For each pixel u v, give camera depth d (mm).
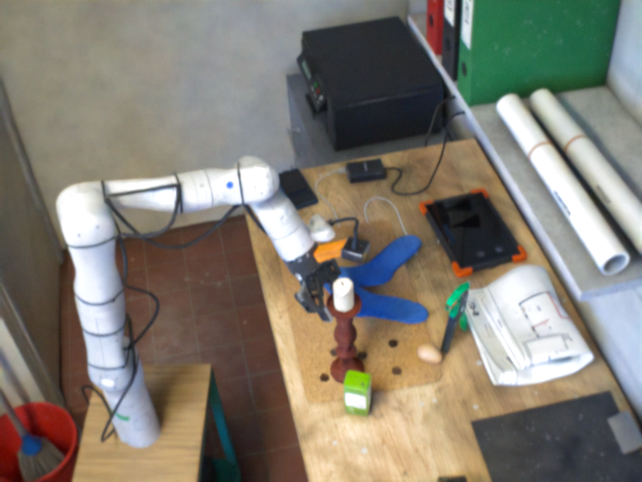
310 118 2641
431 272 1983
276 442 2527
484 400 1705
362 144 2497
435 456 1615
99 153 2952
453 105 2531
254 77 2877
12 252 2464
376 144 2522
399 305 1896
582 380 1721
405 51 2533
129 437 1823
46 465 2318
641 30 1366
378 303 1900
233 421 2594
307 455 1637
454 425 1665
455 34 1497
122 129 2904
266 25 2744
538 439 1621
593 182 1291
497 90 1493
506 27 1400
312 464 1621
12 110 2746
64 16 2555
